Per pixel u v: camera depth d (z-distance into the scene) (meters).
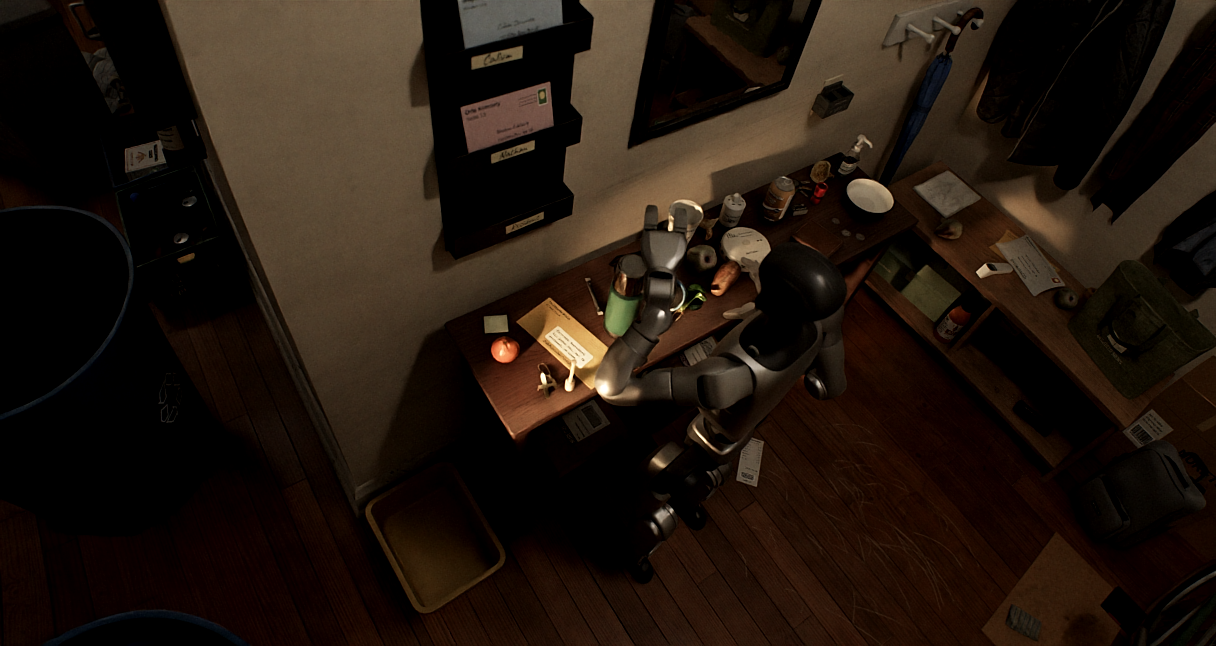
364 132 1.114
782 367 1.199
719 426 1.369
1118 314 2.047
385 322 1.505
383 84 1.069
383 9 0.978
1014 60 2.156
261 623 1.846
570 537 2.102
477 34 1.076
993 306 2.346
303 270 1.257
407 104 1.122
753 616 2.035
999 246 2.413
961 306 2.496
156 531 1.941
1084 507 2.303
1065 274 2.407
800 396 2.508
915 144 2.531
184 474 1.930
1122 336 2.053
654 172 1.679
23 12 2.232
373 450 1.885
